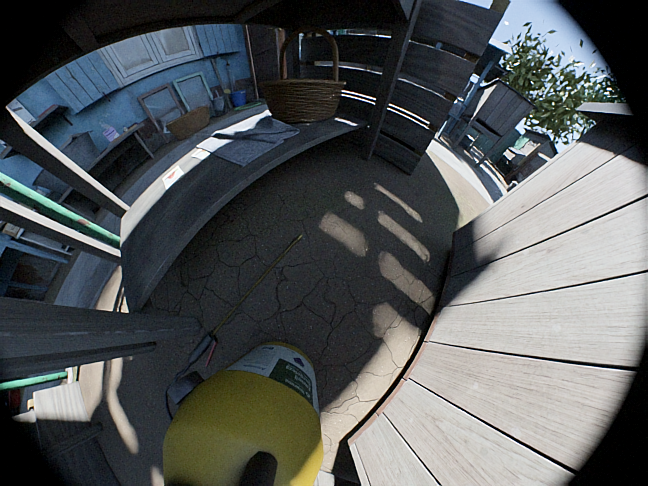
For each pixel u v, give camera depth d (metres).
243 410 0.060
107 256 0.213
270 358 0.178
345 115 0.456
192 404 0.050
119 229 0.403
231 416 0.051
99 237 0.164
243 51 0.728
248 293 0.334
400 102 0.328
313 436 0.060
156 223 0.198
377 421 0.151
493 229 0.189
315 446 0.052
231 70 0.887
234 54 0.702
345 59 0.272
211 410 0.050
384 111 0.349
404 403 0.149
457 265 0.297
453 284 0.277
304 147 0.309
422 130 0.365
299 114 0.333
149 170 0.675
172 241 0.183
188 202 0.220
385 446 0.087
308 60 0.329
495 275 0.145
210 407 0.053
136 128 0.439
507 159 1.351
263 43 0.620
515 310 0.075
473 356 0.106
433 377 0.148
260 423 0.054
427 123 0.356
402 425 0.108
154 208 0.217
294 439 0.050
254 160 0.269
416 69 0.182
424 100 0.260
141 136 0.609
